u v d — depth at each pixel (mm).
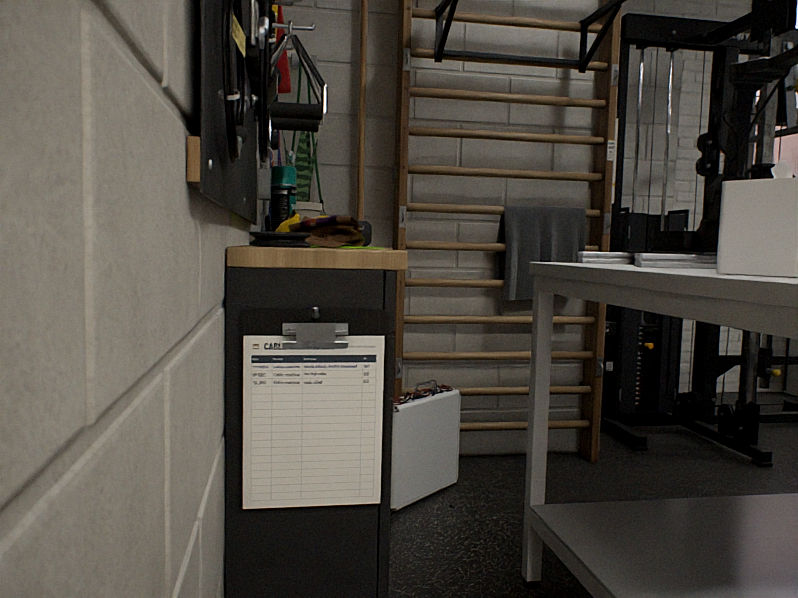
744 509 1759
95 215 311
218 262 909
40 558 244
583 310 2921
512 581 1811
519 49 2767
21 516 236
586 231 2890
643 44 3196
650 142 3757
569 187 2858
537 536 1765
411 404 2263
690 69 4102
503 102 2775
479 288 2830
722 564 1445
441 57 2585
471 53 2583
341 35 2638
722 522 1670
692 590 1330
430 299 2797
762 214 1063
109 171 333
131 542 393
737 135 1550
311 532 1061
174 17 522
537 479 1751
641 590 1325
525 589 1771
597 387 2800
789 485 2622
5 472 212
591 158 2863
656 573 1397
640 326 3300
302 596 1068
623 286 1283
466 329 2836
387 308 1051
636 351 3266
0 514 218
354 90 2667
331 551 1069
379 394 1049
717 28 3227
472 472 2680
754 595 1317
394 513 2250
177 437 557
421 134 2612
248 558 1047
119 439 361
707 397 3397
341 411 1042
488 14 2732
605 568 1413
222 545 1005
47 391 249
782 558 1480
